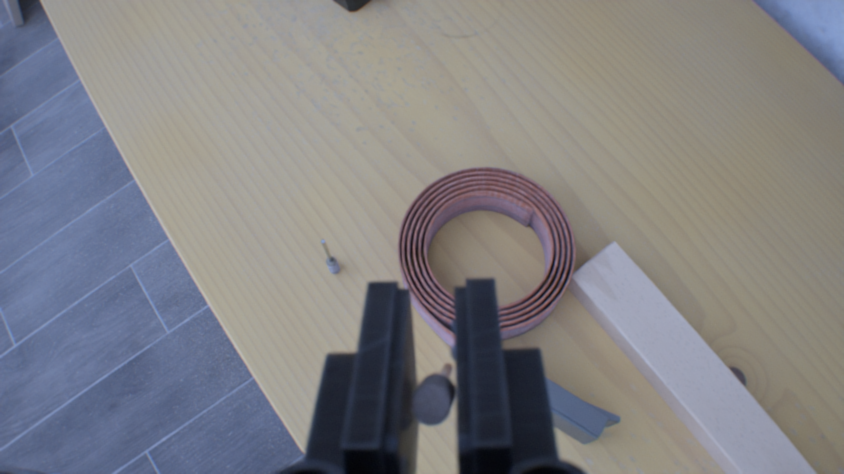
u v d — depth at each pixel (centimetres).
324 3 48.2
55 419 119.8
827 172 41.9
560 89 44.7
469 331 10.1
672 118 43.7
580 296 38.4
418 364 38.0
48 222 135.8
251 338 38.8
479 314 10.5
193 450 117.4
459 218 41.3
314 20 47.6
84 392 121.8
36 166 141.3
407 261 40.4
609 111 44.0
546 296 36.9
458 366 9.7
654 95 44.4
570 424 33.7
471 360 9.6
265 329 39.0
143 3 49.1
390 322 10.4
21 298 129.4
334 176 42.7
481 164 42.7
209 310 127.5
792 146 42.7
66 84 149.7
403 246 38.0
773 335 37.9
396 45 46.5
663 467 35.4
